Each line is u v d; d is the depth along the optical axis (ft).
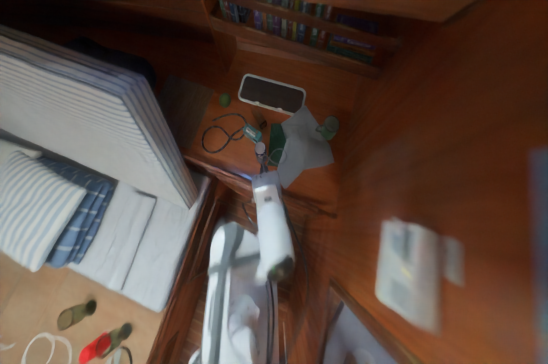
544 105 0.639
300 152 2.947
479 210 0.764
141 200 3.542
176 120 3.113
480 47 0.950
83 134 2.420
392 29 2.234
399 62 1.829
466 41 1.052
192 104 3.196
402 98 1.602
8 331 3.424
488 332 0.639
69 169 3.574
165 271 3.333
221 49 2.943
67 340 3.386
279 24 2.297
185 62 3.441
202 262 4.363
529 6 0.765
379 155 1.768
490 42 0.901
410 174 1.251
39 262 2.789
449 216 0.891
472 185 0.818
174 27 3.436
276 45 2.423
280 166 2.860
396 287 0.943
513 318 0.586
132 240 3.349
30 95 2.126
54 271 3.690
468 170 0.853
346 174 2.628
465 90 0.977
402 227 1.013
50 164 3.561
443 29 1.278
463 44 1.068
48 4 3.398
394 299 0.939
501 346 0.598
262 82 3.323
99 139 2.364
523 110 0.697
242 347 1.778
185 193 3.079
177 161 2.645
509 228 0.652
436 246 0.893
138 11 3.284
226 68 3.267
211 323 1.050
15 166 3.034
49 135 2.913
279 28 2.344
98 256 3.390
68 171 3.529
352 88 3.290
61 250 3.011
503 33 0.847
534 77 0.688
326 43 2.432
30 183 2.947
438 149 1.062
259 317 2.892
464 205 0.832
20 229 2.746
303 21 2.050
